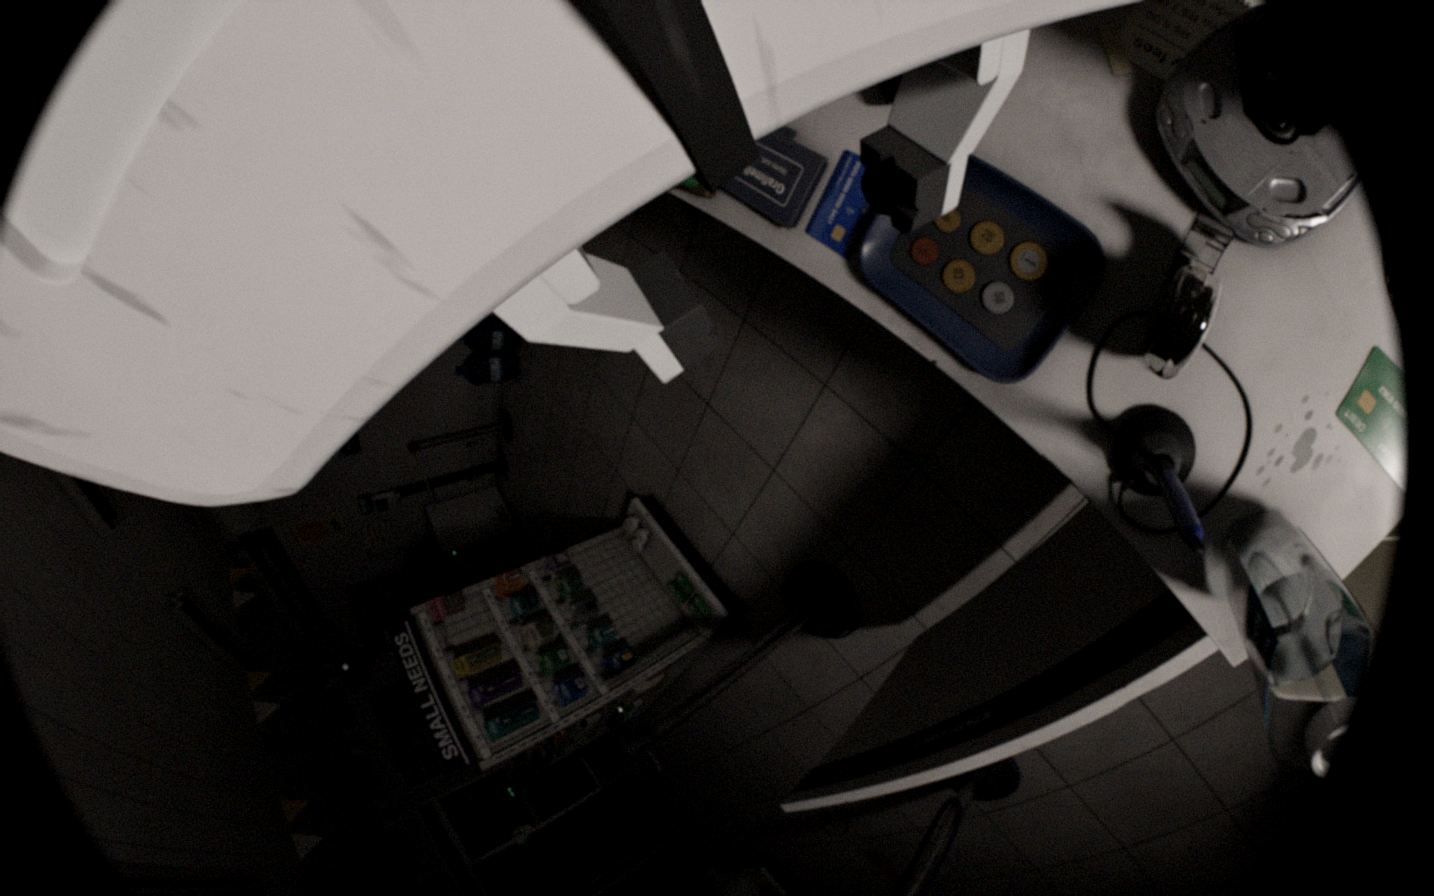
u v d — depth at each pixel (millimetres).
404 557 4332
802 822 1982
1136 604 353
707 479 1960
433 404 3410
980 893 1144
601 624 1912
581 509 3024
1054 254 228
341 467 3120
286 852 1448
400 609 4016
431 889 3197
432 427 3552
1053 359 249
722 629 2123
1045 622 545
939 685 707
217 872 793
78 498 870
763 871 2189
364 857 2513
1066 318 227
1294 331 113
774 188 375
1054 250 227
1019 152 226
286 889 1192
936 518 1208
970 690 580
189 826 813
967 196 262
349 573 3887
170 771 900
